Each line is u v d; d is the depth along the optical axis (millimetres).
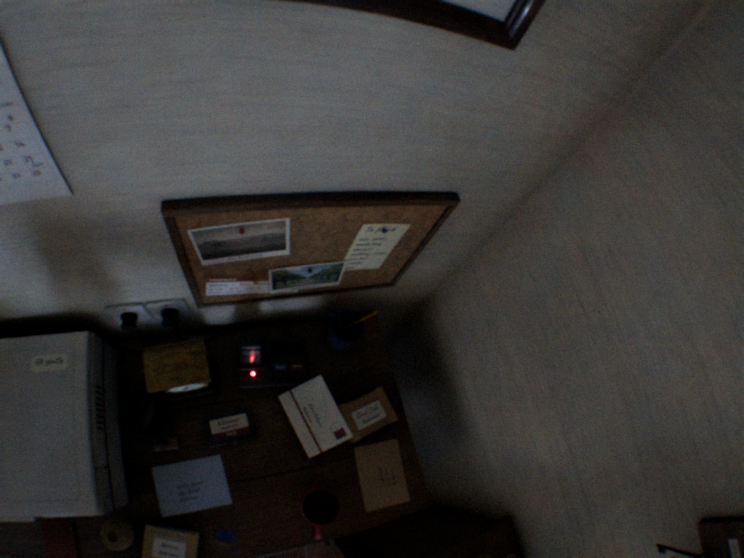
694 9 272
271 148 378
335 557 954
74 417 470
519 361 712
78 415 475
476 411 868
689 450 358
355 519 679
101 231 401
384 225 569
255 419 730
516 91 381
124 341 711
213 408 712
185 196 402
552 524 605
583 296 549
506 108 406
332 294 824
